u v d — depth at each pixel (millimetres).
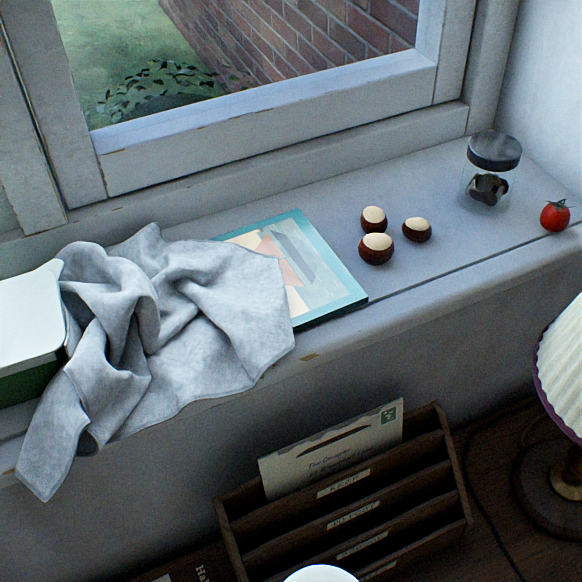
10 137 519
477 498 755
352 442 631
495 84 723
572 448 697
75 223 605
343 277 587
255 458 685
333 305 563
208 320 548
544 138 693
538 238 633
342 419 711
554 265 618
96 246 563
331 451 624
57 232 603
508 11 658
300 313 558
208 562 716
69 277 579
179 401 494
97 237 627
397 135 711
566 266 700
